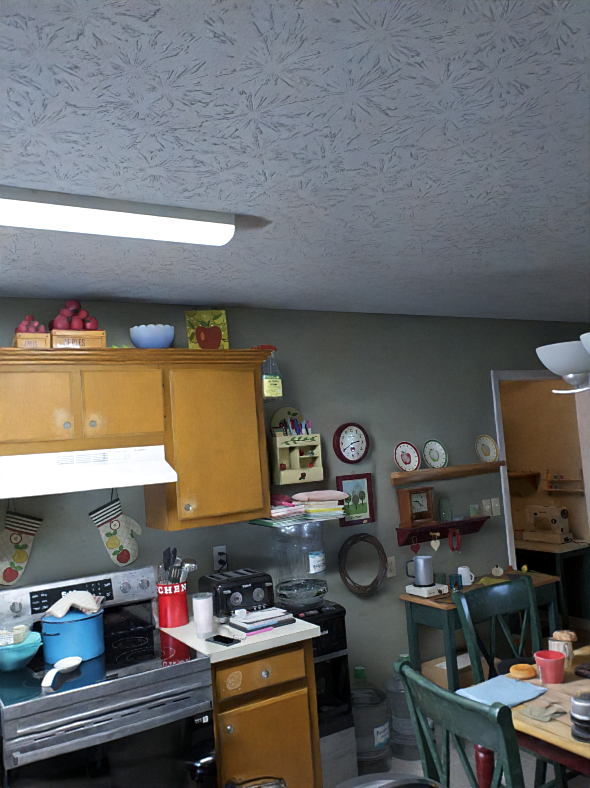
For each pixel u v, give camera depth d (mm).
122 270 2768
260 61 1332
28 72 1310
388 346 4181
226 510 3156
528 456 6081
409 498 4009
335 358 3965
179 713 2513
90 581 3047
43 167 1740
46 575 3027
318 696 3375
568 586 5702
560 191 2213
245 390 3272
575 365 2399
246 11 1175
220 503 3144
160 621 3161
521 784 1791
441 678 3854
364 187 2047
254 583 3208
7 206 1835
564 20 1272
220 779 2708
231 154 1746
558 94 1557
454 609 3730
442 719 1989
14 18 1148
